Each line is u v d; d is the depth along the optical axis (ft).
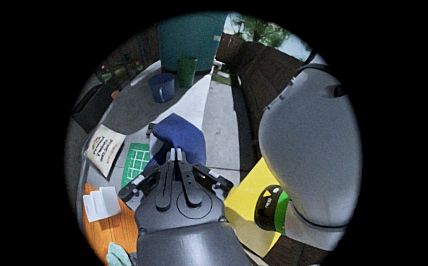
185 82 0.835
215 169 4.097
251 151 4.907
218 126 4.801
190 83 0.885
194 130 0.716
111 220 0.366
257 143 4.790
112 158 0.471
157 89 0.599
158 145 0.638
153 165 0.298
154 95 0.667
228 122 5.072
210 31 0.407
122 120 0.622
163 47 0.521
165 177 0.260
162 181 0.240
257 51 3.447
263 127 0.225
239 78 7.877
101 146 0.402
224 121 5.017
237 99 6.097
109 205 0.334
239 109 5.733
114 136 0.488
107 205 0.316
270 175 0.836
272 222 0.501
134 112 0.682
